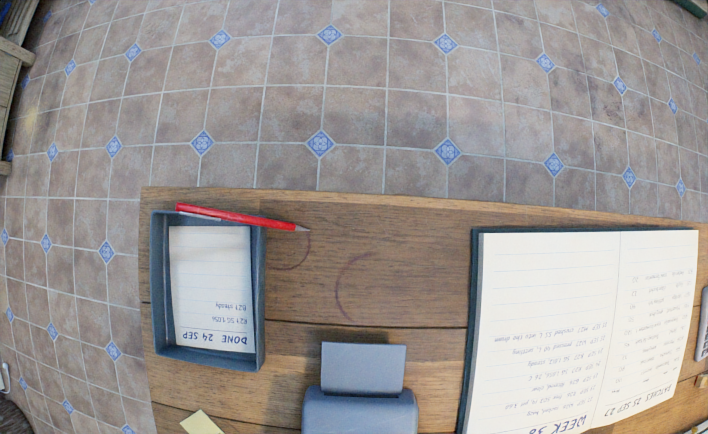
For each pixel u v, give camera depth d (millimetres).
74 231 1099
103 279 1099
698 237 349
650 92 1099
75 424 1099
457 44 1100
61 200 1099
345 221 349
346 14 1099
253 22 1099
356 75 1099
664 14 1099
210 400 349
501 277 330
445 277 349
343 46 1099
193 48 1099
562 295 328
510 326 330
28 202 1099
